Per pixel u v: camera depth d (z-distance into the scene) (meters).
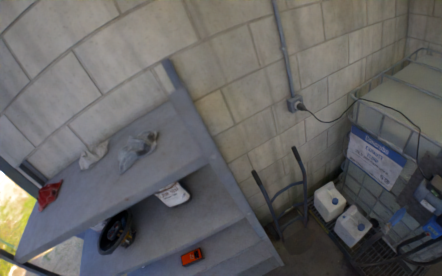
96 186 0.460
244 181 1.235
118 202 0.378
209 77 0.760
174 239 0.607
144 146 0.482
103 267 0.580
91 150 0.597
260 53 0.785
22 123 0.499
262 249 1.112
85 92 0.579
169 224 0.663
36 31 0.382
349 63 1.031
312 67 0.936
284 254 1.520
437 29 0.836
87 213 0.384
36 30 0.380
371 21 0.905
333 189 1.423
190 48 0.664
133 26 0.535
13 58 0.377
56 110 0.554
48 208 0.475
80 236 2.097
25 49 0.389
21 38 0.362
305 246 1.501
